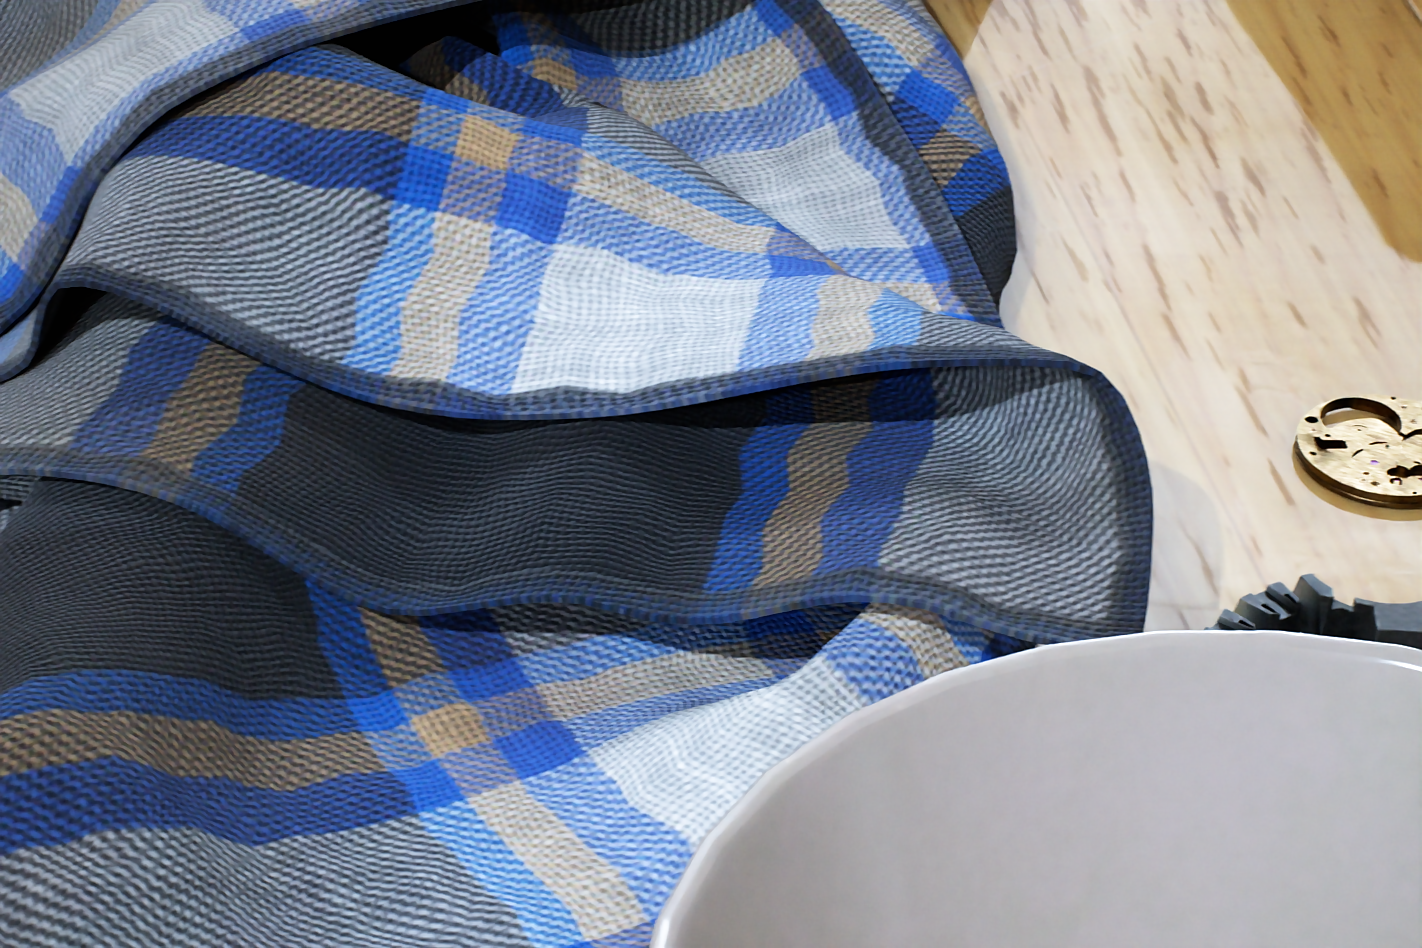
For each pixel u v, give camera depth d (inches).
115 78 16.41
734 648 14.83
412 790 14.07
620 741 14.21
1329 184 18.22
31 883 13.01
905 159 17.20
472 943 13.38
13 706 13.38
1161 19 19.58
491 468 15.17
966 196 17.21
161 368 15.24
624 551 14.57
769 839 11.12
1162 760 11.91
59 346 15.68
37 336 15.44
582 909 13.55
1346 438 16.34
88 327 15.66
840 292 15.50
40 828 13.09
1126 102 18.82
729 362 15.10
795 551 14.47
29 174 16.46
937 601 14.04
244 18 16.42
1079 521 14.54
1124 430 14.57
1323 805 11.95
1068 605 14.14
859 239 16.83
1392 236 17.83
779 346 15.14
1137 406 16.52
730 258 15.98
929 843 11.64
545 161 15.97
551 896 13.60
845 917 11.43
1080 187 18.10
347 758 14.18
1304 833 11.98
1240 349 16.95
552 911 13.53
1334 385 16.73
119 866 13.10
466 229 15.74
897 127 17.32
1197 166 18.31
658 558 14.59
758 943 11.08
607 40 17.65
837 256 16.69
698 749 13.98
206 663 14.07
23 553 14.45
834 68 17.48
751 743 13.92
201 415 15.04
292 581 14.71
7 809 13.10
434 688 14.57
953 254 16.77
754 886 11.06
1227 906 12.05
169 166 15.90
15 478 15.65
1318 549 15.68
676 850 13.75
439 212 15.77
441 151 15.88
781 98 17.57
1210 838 11.99
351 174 15.85
